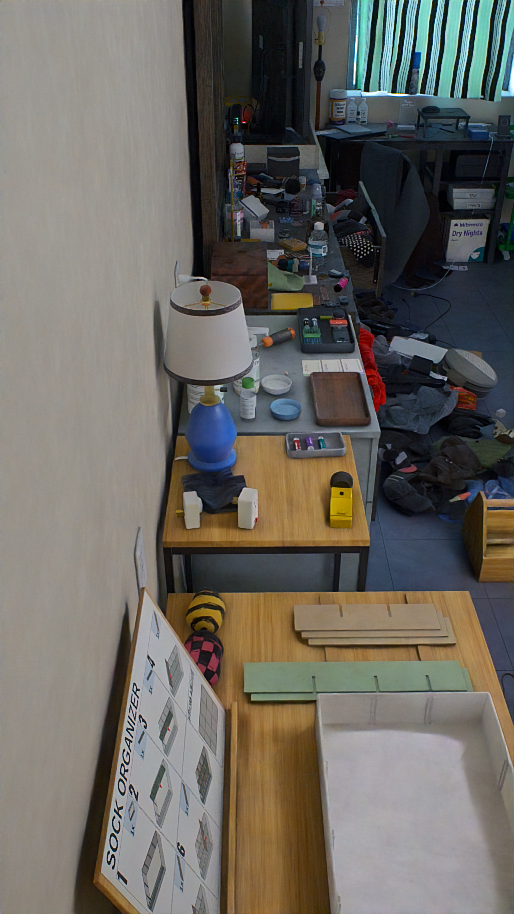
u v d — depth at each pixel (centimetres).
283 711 134.4
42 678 70.9
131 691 102.4
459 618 152.5
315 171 382.3
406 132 496.5
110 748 104.5
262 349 221.8
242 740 129.6
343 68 504.1
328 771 124.4
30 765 66.9
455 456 313.2
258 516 159.2
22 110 65.7
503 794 120.6
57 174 77.5
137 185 132.5
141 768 98.1
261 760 126.5
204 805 112.5
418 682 137.6
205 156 243.2
